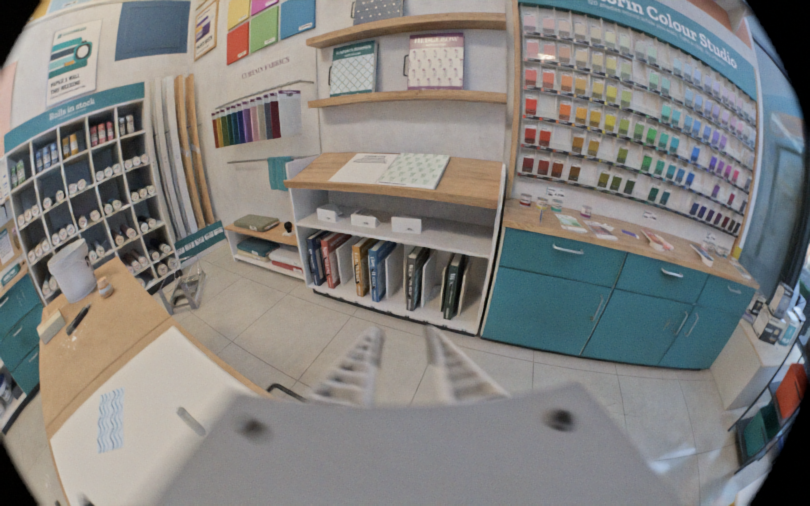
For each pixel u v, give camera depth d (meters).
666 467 0.495
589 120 1.008
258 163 2.077
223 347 1.432
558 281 1.112
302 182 1.415
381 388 1.252
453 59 1.122
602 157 1.058
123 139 1.322
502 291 1.263
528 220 1.096
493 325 1.374
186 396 0.349
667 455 0.549
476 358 1.403
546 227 1.027
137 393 0.317
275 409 0.053
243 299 1.889
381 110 1.482
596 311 1.044
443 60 1.143
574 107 1.035
